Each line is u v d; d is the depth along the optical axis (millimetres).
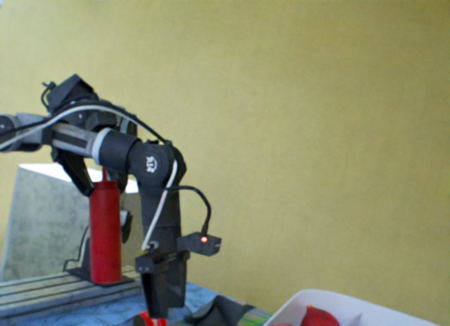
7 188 3986
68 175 1084
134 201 2706
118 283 1540
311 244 3124
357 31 3047
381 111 2991
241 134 3296
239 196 3293
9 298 1263
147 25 3557
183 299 971
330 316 1015
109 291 1520
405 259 2926
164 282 902
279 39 3218
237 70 3314
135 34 3590
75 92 1161
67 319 1341
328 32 3109
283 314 992
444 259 2848
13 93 3984
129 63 3601
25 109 3934
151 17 3547
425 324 1000
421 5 2914
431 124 2889
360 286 3013
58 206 2577
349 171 3052
